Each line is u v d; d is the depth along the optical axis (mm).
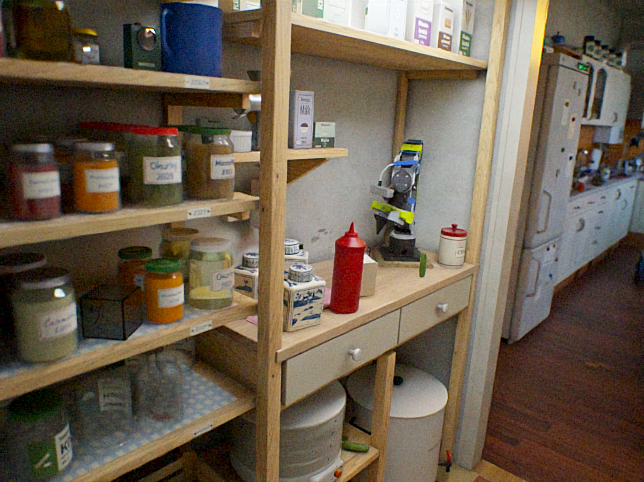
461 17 1550
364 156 1821
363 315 1302
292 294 1143
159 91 1108
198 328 965
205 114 1283
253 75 1158
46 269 813
